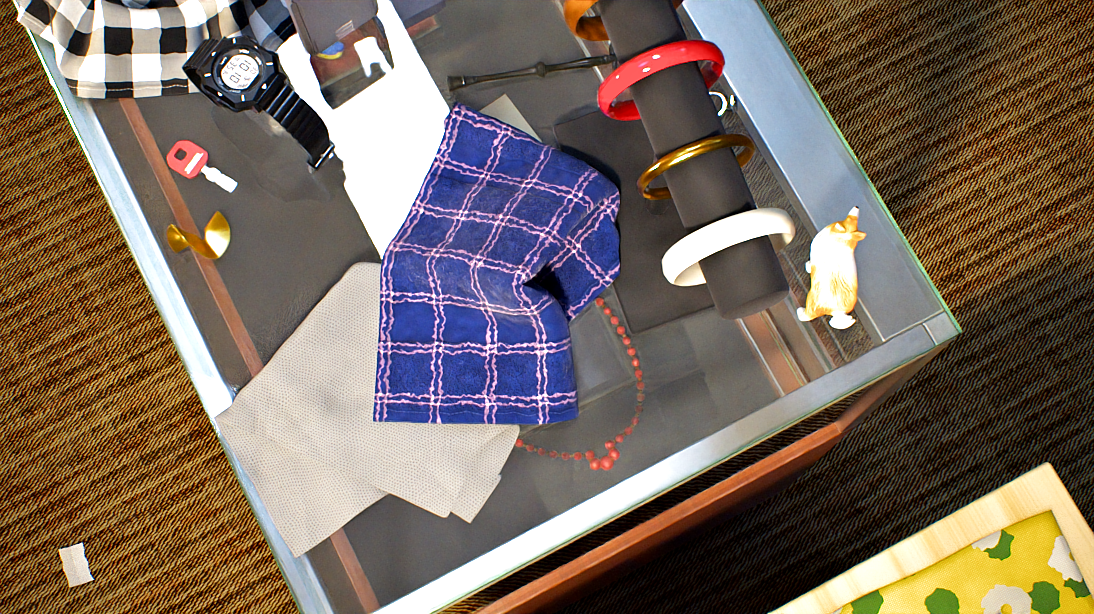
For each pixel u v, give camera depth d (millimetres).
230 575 1968
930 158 2109
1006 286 2062
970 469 1998
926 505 1986
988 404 2020
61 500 1993
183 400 2027
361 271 1070
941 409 2019
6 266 2076
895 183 2100
